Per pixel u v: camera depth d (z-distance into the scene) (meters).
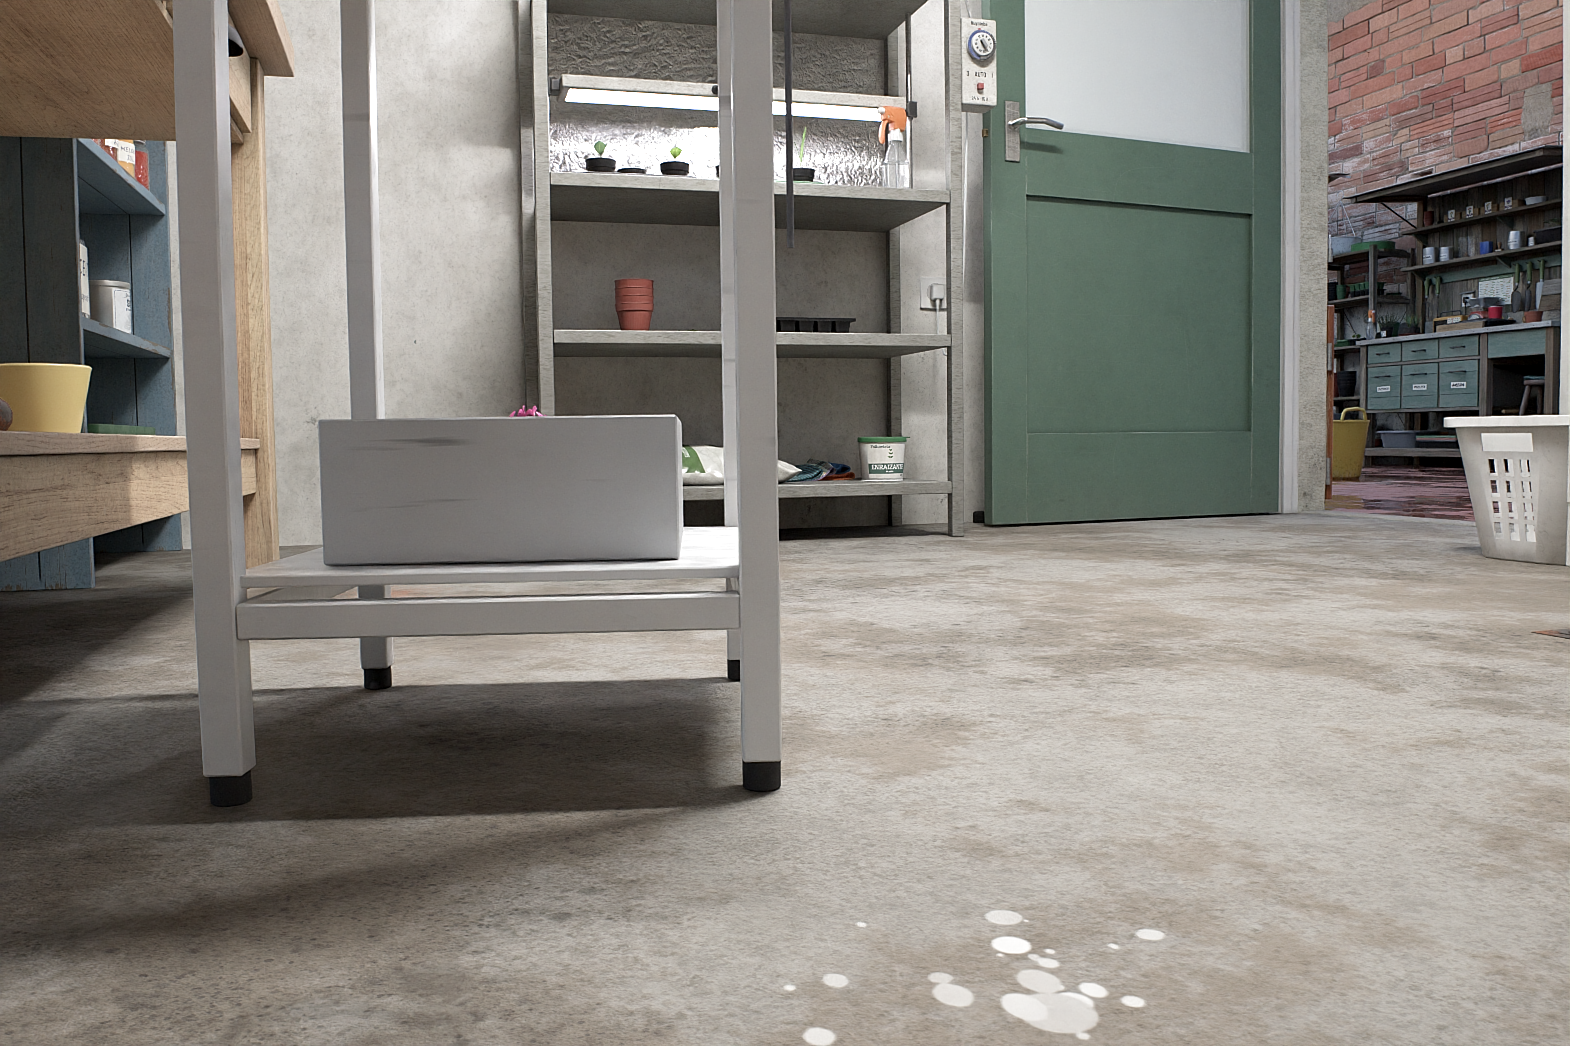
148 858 0.676
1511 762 0.834
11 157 1.926
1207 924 0.569
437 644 1.405
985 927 0.572
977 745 0.914
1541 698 1.032
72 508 0.932
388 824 0.738
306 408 2.824
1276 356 3.426
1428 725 0.946
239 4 1.650
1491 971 0.509
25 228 1.939
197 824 0.738
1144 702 1.051
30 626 1.574
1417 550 2.359
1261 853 0.665
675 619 0.788
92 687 1.166
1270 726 0.955
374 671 1.145
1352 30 9.093
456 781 0.832
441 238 2.885
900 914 0.590
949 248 2.795
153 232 2.669
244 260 1.897
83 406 1.389
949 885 0.627
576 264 2.979
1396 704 1.023
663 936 0.567
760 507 0.785
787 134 0.980
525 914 0.594
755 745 0.796
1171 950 0.541
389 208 2.847
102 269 2.644
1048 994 0.501
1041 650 1.316
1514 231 7.580
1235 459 3.390
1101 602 1.688
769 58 0.766
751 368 0.779
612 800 0.785
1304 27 3.440
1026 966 0.528
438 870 0.657
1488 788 0.774
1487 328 7.317
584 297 2.990
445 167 2.877
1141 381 3.266
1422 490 4.810
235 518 0.770
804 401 3.168
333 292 2.824
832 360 3.182
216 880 0.641
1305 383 3.515
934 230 3.239
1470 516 3.294
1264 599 1.692
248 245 1.898
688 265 3.058
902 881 0.634
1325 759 0.854
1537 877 0.615
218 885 0.634
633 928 0.576
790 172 0.981
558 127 2.922
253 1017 0.485
